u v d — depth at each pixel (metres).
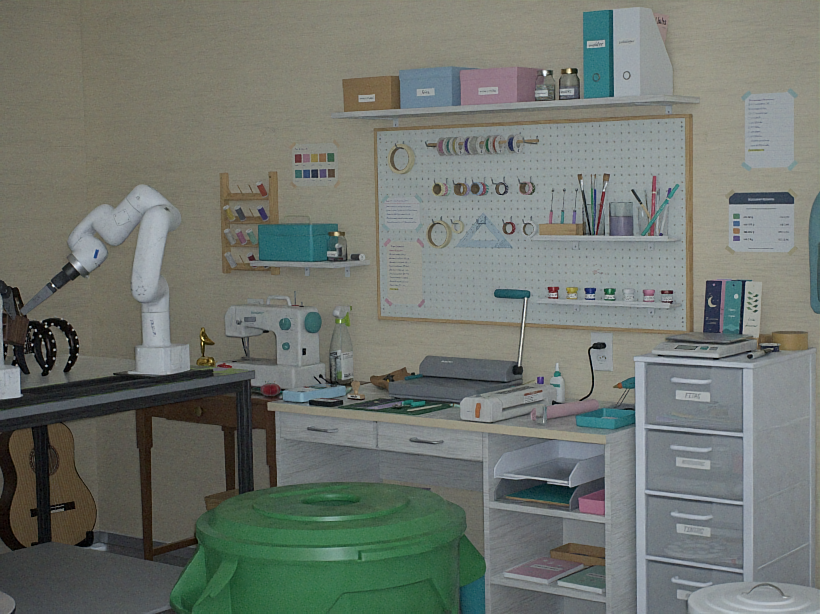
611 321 4.661
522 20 4.800
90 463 6.151
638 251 4.587
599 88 4.413
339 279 5.332
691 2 4.447
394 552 3.055
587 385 4.758
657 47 4.409
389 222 5.149
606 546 4.138
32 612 4.364
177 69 5.732
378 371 5.258
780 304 4.352
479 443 4.366
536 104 4.533
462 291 4.989
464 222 4.963
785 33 4.281
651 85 4.388
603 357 4.719
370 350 5.272
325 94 5.307
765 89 4.330
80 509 5.671
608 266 4.656
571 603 4.694
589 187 4.672
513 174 4.835
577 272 4.721
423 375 4.959
